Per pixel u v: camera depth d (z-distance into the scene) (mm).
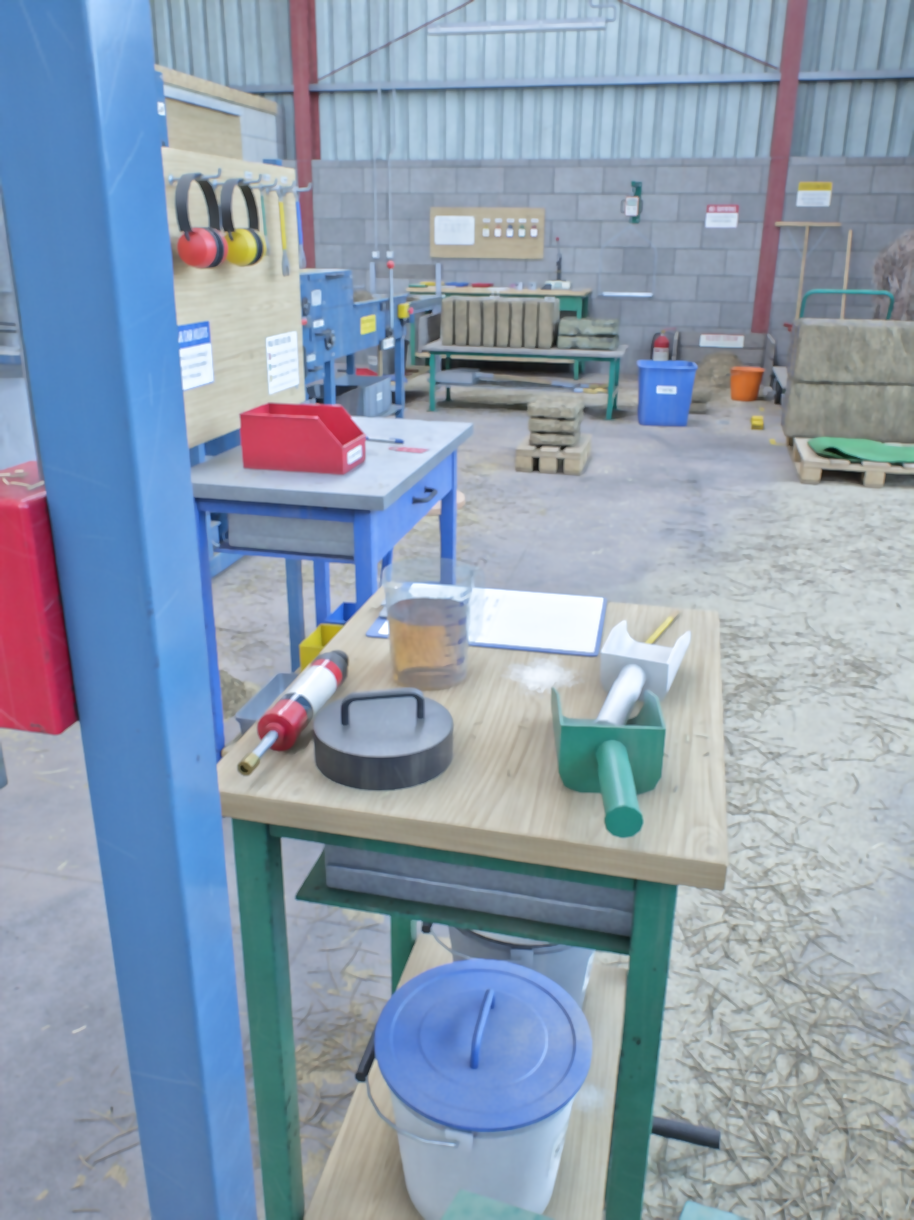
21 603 639
